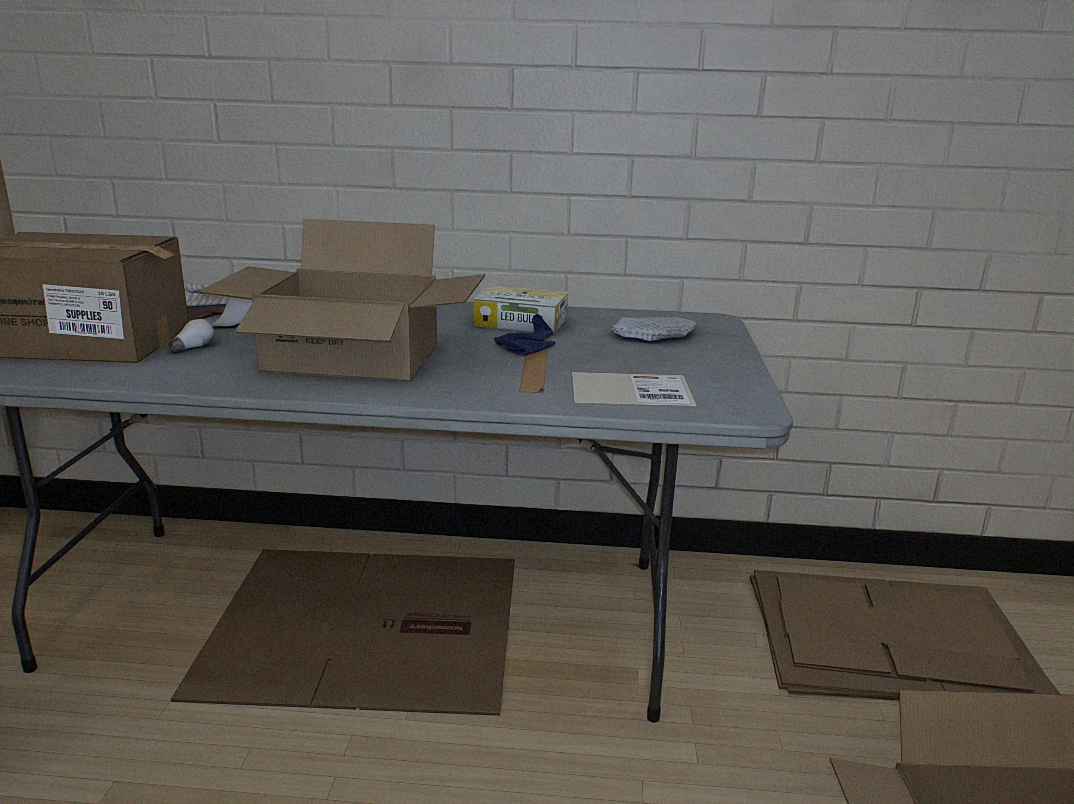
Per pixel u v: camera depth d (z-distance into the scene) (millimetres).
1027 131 2050
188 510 2624
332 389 1648
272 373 1723
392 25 2082
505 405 1594
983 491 2396
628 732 1838
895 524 2456
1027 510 2406
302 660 2018
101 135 2238
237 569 2382
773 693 1964
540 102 2118
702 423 1539
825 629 2137
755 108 2082
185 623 2151
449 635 2120
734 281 2240
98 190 2293
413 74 2119
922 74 2024
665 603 1837
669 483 1787
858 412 2342
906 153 2090
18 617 1913
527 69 2092
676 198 2175
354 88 2143
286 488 2580
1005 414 2310
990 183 2099
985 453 2355
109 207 2307
